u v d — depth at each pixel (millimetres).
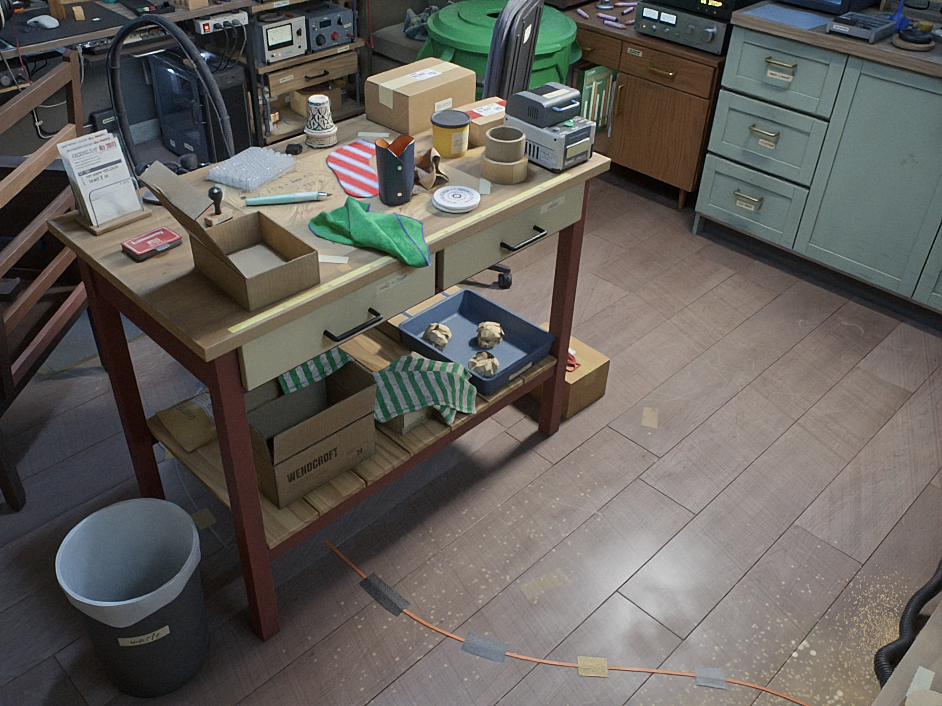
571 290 2254
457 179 1950
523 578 2128
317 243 1710
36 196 2396
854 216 2995
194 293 1561
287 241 1628
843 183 2976
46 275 2195
